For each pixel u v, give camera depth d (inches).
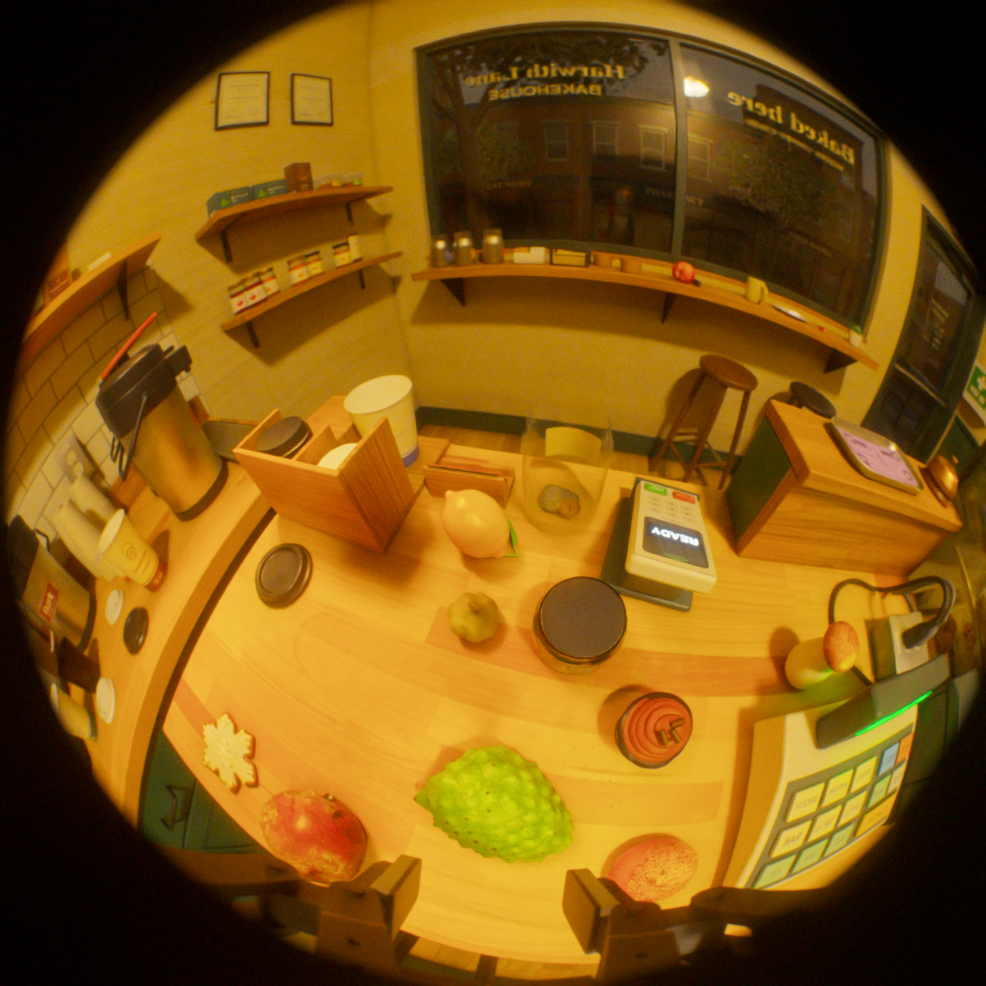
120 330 10.81
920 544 6.78
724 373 41.03
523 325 57.29
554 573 12.58
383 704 8.89
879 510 7.33
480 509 11.83
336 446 14.21
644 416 64.12
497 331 59.61
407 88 21.69
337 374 48.91
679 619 10.67
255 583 11.41
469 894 3.71
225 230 18.05
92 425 10.18
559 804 6.02
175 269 14.67
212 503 16.06
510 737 8.21
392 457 12.89
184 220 12.06
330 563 13.07
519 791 5.84
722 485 55.17
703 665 9.20
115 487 14.03
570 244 44.61
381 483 12.41
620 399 63.09
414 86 21.69
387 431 12.19
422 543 13.83
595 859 4.66
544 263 42.60
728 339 45.86
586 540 13.61
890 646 5.67
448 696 9.25
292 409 40.87
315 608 11.44
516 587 12.23
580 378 62.42
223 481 17.14
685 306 44.89
